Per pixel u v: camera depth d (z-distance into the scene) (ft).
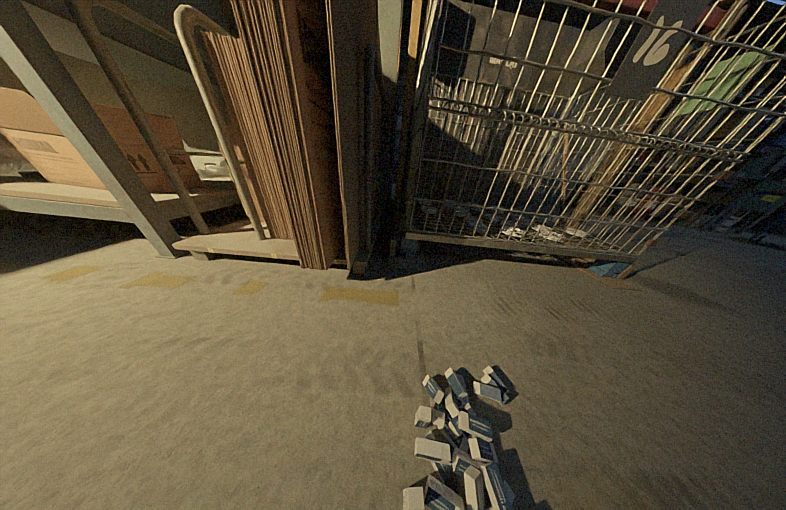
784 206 12.983
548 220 3.141
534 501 0.632
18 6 0.870
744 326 1.787
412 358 1.048
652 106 2.253
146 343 0.936
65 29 1.180
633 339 1.422
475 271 2.100
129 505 0.530
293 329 1.118
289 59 0.742
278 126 0.865
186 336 0.995
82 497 0.531
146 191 1.377
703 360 1.319
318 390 0.847
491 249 2.817
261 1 0.654
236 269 1.573
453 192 4.151
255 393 0.806
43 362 0.809
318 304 1.330
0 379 0.740
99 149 1.144
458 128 3.455
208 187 2.065
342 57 0.824
